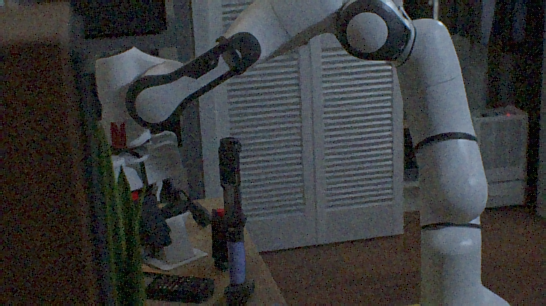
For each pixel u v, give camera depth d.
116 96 1.542
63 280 0.403
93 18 2.366
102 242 0.413
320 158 3.988
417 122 1.475
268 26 1.450
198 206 2.124
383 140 4.037
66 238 0.398
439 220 1.566
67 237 0.398
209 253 1.982
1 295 0.399
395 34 1.386
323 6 1.437
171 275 1.809
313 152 3.983
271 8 1.451
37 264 0.399
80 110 0.392
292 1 1.440
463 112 1.466
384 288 3.628
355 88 3.939
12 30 0.403
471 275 1.542
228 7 3.718
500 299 1.610
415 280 3.691
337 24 1.418
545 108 4.168
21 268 0.397
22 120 0.379
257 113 3.879
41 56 0.374
